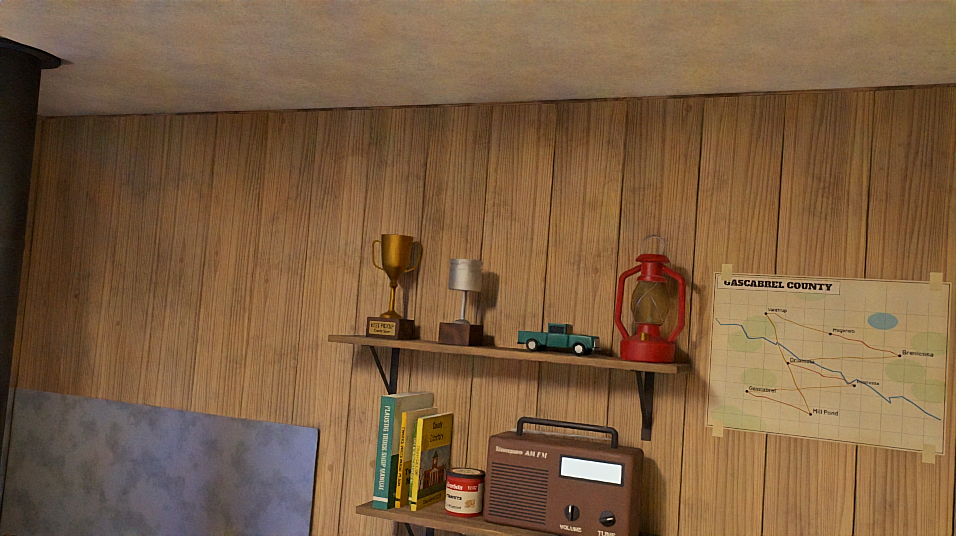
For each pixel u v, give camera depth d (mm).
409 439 2136
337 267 2452
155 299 2709
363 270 2417
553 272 2192
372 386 2376
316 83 2241
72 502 2742
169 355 2670
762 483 1955
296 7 1680
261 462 2470
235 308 2584
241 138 2624
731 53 1765
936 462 1824
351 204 2449
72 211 2880
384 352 2369
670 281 2072
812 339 1935
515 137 2263
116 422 2697
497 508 2008
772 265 1982
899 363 1863
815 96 1974
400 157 2397
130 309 2747
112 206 2811
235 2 1679
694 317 2043
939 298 1843
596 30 1683
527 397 2194
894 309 1875
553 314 2183
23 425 2853
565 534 1940
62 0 1752
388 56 1955
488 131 2296
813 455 1917
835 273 1928
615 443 1967
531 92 2172
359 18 1715
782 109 2001
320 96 2377
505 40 1782
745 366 1987
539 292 2203
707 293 2035
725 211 2033
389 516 2057
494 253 2261
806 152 1972
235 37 1902
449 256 2313
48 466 2795
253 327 2552
